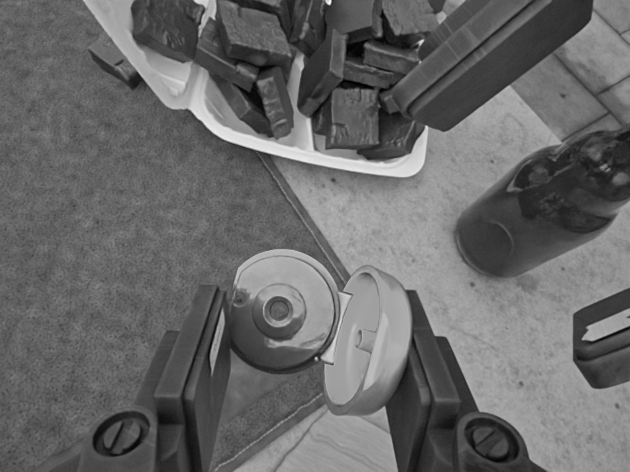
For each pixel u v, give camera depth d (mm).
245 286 127
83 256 316
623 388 358
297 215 361
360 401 93
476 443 77
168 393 81
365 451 296
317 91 342
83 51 387
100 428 77
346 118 353
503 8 76
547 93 1671
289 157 351
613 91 1747
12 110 351
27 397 275
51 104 360
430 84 84
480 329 356
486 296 369
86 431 273
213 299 109
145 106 376
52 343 290
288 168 383
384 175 399
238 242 342
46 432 269
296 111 385
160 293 315
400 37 375
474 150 431
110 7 235
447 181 410
